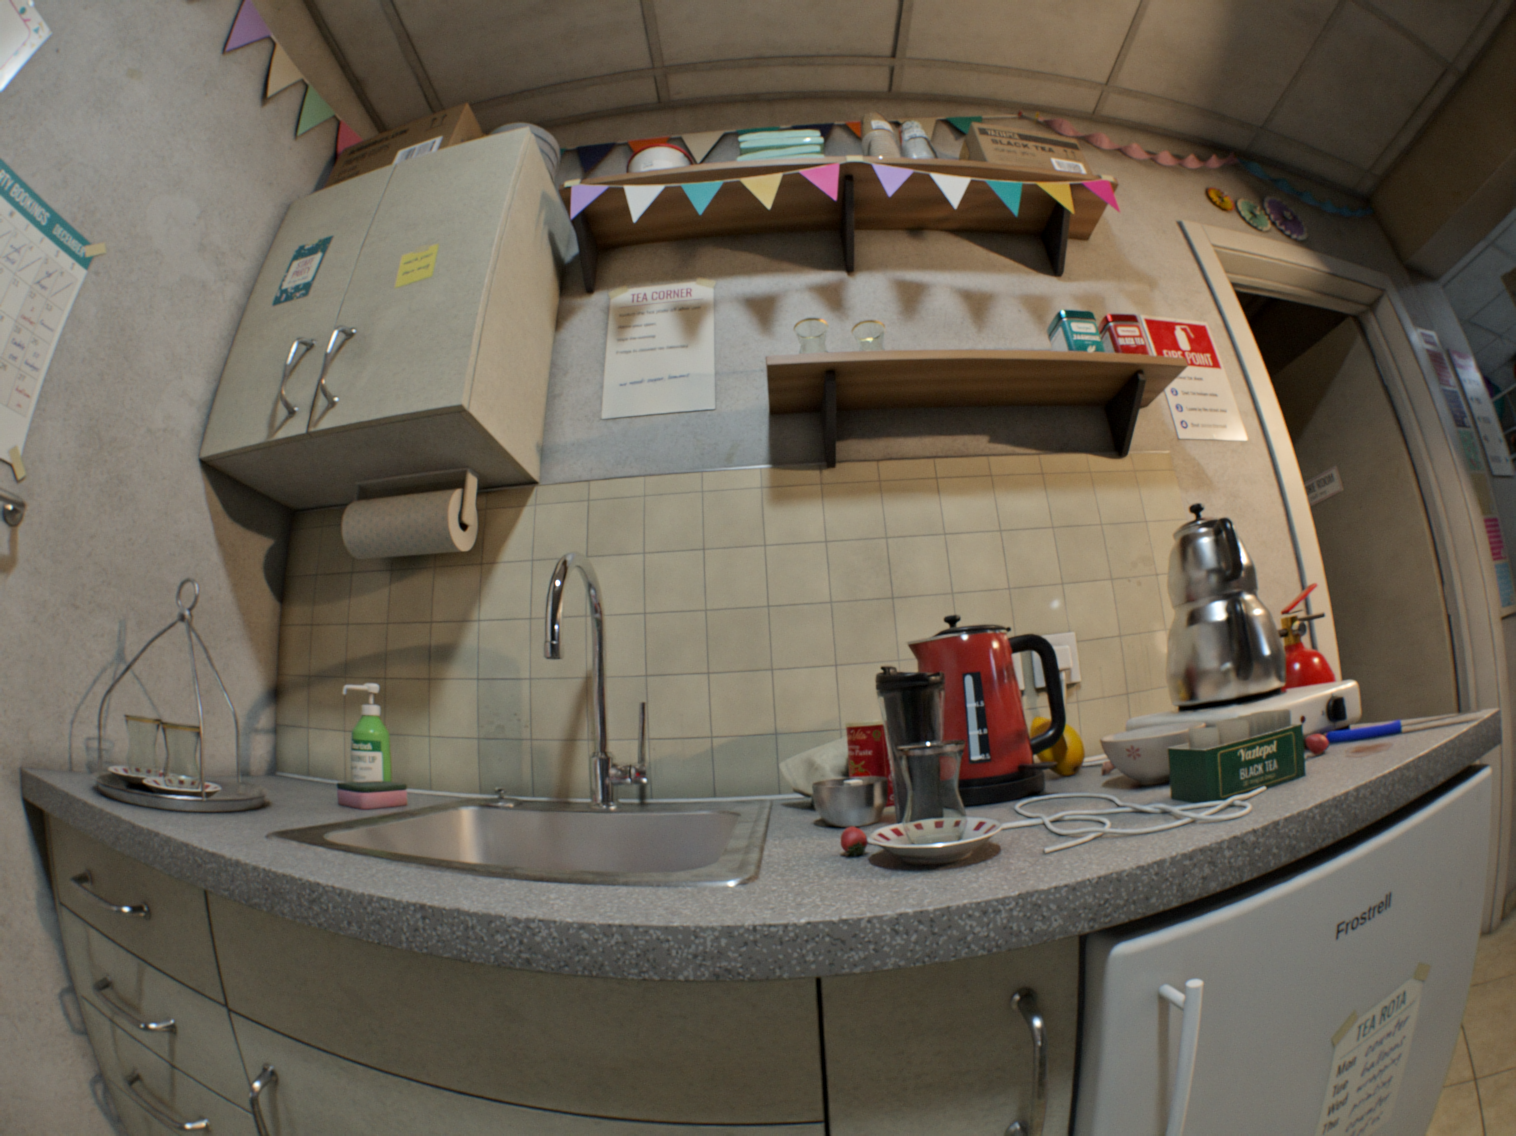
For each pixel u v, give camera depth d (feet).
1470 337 6.374
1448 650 3.522
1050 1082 1.049
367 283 2.735
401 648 3.161
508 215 2.897
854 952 1.059
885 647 3.154
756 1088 1.074
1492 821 2.646
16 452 1.177
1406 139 3.338
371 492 3.298
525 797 2.948
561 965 1.047
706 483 3.403
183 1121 0.814
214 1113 0.870
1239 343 3.678
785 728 3.050
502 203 2.844
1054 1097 1.034
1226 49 3.271
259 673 2.942
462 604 3.230
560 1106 1.044
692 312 3.742
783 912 1.139
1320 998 0.929
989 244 3.910
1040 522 3.326
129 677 1.881
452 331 2.611
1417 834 1.027
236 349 2.676
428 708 3.070
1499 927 2.178
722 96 4.317
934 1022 1.116
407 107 3.775
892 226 3.896
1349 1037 0.867
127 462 1.936
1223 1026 0.947
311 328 2.673
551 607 2.349
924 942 1.061
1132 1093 0.918
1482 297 5.239
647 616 3.208
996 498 3.365
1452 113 2.565
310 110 2.924
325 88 3.040
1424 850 1.009
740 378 3.612
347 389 2.548
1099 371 3.137
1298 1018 0.921
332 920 1.045
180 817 1.305
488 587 3.256
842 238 3.829
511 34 3.390
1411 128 3.167
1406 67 2.514
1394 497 4.241
